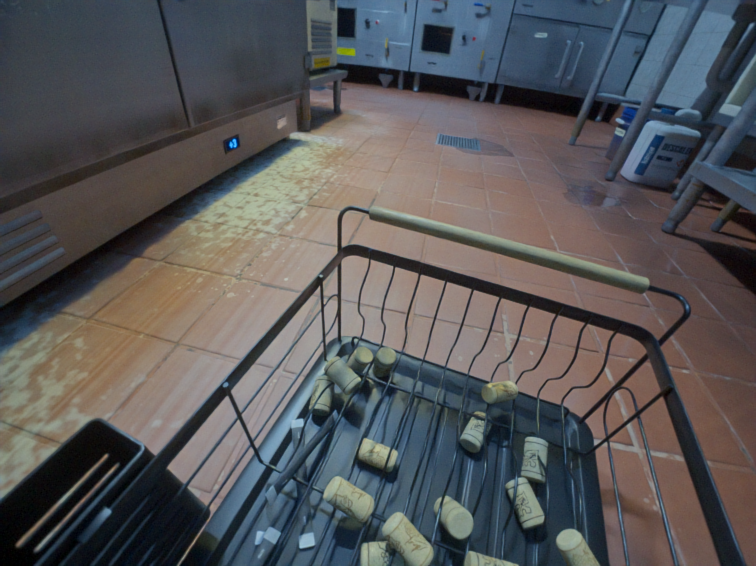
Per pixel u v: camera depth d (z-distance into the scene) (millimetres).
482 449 319
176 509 183
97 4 397
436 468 301
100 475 169
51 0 348
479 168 1136
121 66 450
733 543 143
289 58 926
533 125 1947
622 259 725
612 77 2190
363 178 952
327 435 317
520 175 1125
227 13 636
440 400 360
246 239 640
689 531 299
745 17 994
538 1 2020
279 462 292
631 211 975
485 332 501
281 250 623
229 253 598
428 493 284
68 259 481
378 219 298
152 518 165
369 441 298
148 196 609
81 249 499
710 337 538
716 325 567
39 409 334
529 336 501
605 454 358
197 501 204
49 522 146
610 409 408
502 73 2321
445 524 238
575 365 463
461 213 828
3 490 271
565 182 1129
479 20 2153
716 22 1483
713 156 736
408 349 460
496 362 455
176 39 534
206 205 738
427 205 845
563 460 315
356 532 254
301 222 712
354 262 612
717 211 1082
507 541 257
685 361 489
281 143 1154
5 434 309
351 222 733
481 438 309
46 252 447
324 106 1756
